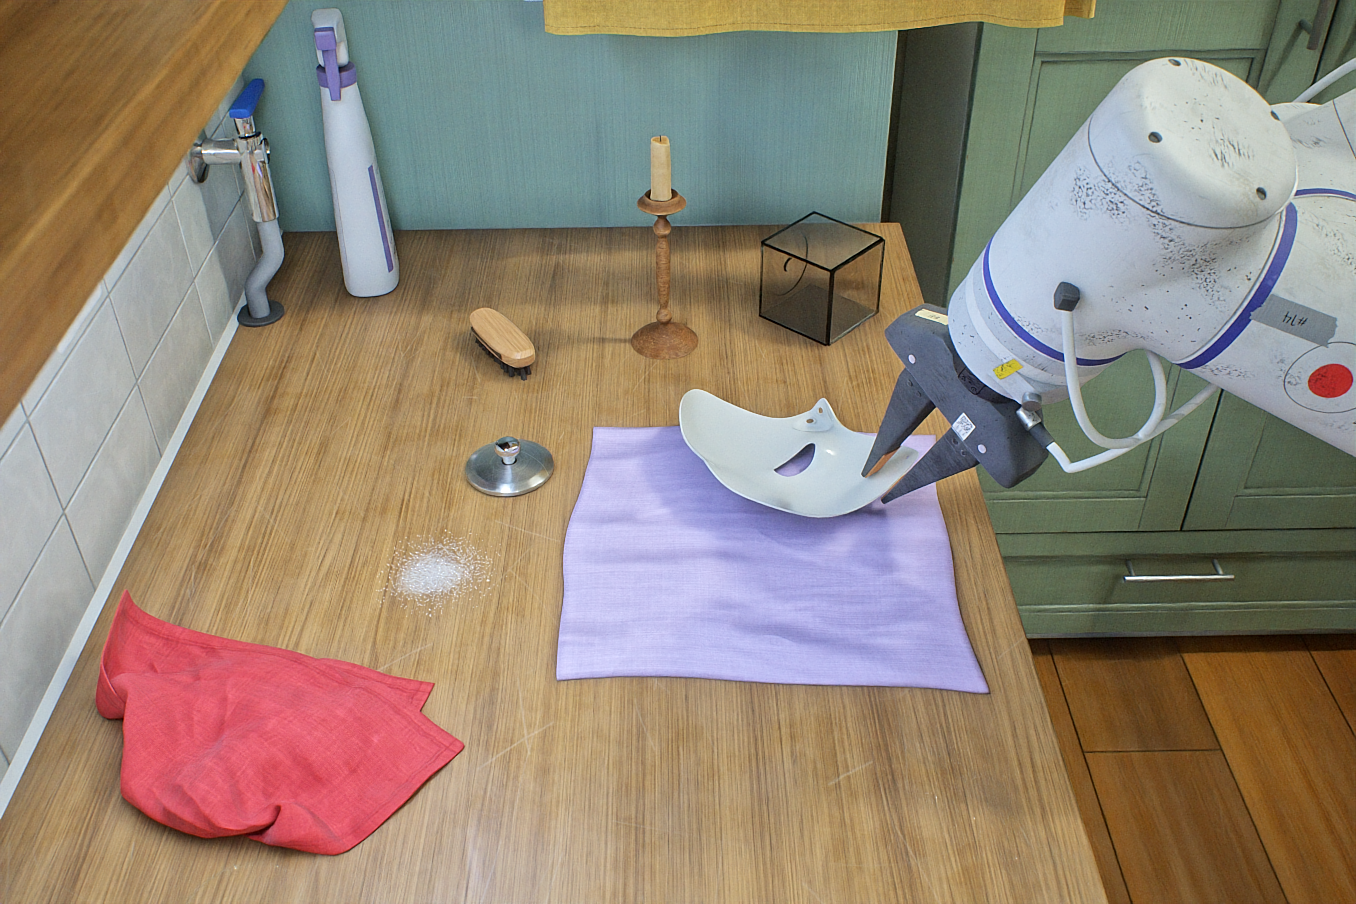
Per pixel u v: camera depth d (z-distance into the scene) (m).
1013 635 0.863
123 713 0.801
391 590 0.903
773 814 0.752
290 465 1.015
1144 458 1.818
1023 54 1.455
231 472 1.009
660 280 1.107
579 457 1.020
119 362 0.940
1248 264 0.642
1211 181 0.600
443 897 0.711
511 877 0.721
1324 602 1.995
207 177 1.111
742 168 1.286
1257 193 0.609
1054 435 1.791
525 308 1.197
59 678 0.836
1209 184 0.600
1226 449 1.802
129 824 0.751
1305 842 1.791
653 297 1.211
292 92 1.232
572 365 1.122
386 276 1.210
